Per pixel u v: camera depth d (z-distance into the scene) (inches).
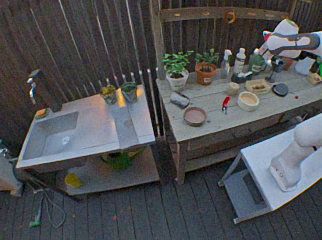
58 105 38.05
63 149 38.09
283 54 21.28
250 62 40.43
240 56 38.06
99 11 28.46
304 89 36.79
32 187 50.25
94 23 30.02
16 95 35.73
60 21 27.17
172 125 31.74
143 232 43.39
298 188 24.48
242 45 42.66
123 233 43.21
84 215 47.14
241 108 33.45
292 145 23.13
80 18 28.27
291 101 33.80
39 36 27.69
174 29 35.67
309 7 34.19
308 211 39.00
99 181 48.07
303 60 39.04
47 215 46.01
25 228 41.09
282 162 25.60
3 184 43.91
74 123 41.12
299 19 37.59
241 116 31.87
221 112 33.10
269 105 33.42
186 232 42.58
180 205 49.09
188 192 51.85
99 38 32.89
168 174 57.13
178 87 37.25
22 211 45.76
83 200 51.05
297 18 37.28
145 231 43.60
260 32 40.22
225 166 57.04
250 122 30.93
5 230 38.69
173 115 33.56
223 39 40.23
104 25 31.06
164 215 46.97
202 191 51.57
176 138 29.54
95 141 31.29
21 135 47.06
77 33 30.48
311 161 27.73
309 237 32.82
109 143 30.86
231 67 45.48
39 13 24.20
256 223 41.10
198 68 39.25
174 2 30.68
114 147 30.02
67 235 41.65
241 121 30.95
